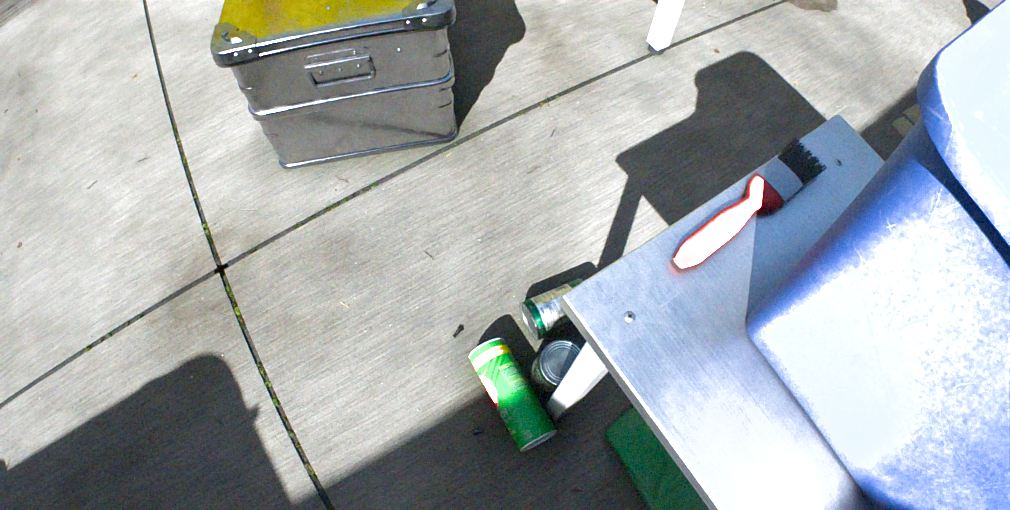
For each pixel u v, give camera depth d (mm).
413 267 956
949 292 192
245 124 1104
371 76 864
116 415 797
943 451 232
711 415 363
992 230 158
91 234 966
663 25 1145
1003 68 260
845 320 273
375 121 983
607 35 1259
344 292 929
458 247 977
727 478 341
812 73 1246
